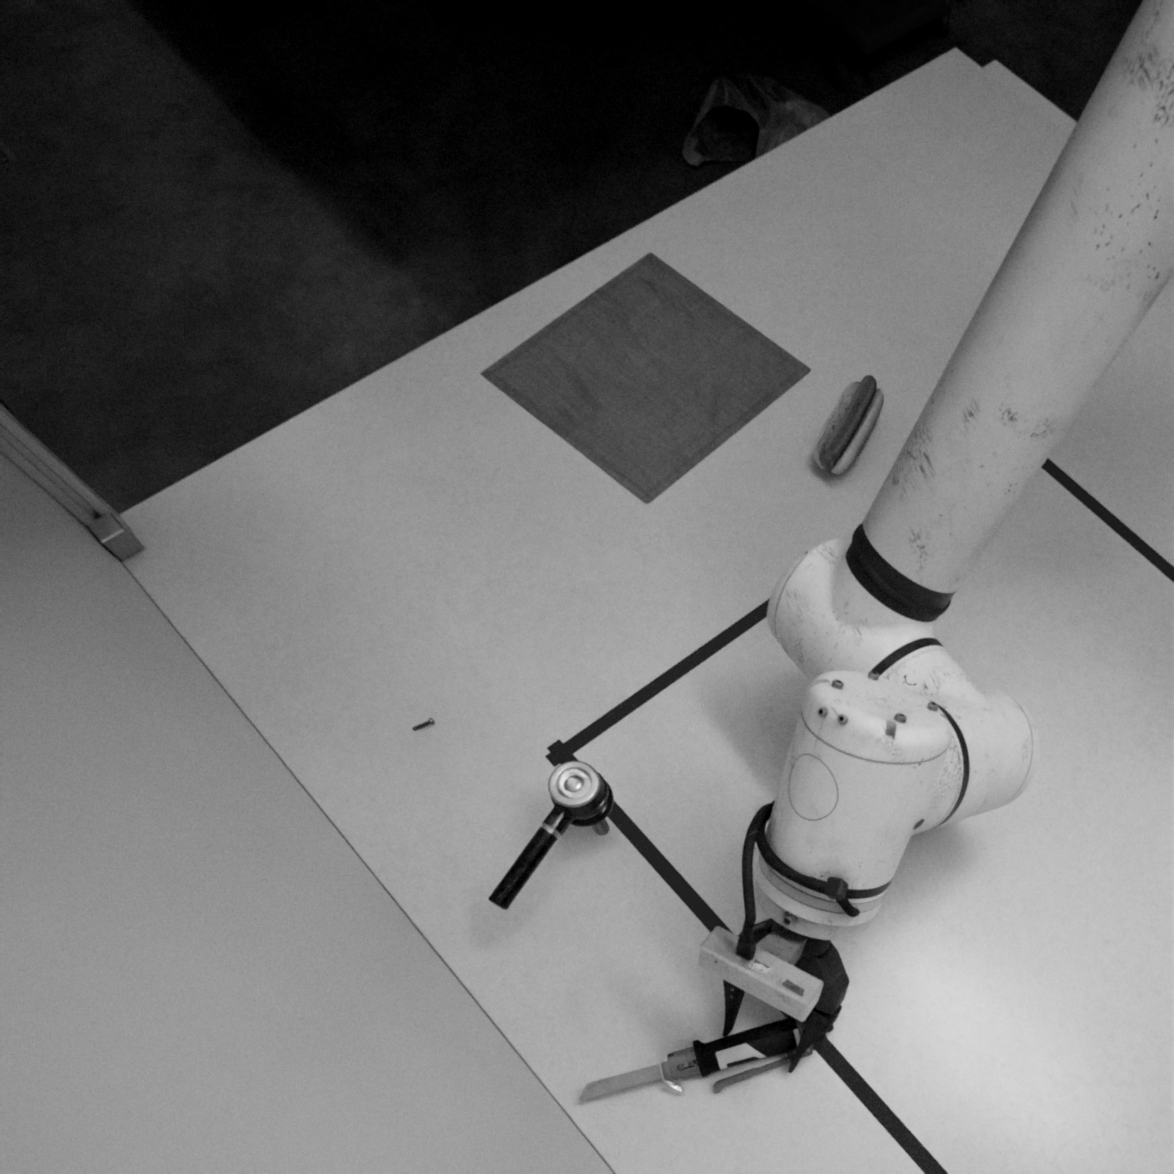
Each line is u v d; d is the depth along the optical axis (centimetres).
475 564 82.1
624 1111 68.6
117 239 189.1
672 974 71.8
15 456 71.3
